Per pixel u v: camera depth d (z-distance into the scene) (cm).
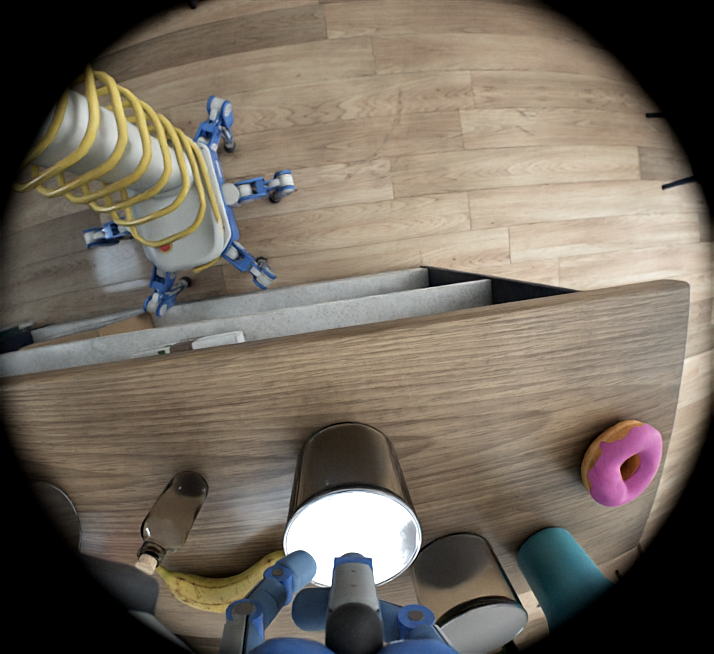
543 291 53.8
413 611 13.4
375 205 126.8
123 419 28.6
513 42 116.2
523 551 34.4
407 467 31.7
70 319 126.9
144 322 112.1
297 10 109.0
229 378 28.5
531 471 33.0
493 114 122.2
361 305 71.7
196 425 29.2
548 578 29.6
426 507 32.9
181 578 30.9
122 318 109.5
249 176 121.2
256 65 112.6
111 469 29.6
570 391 31.3
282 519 32.0
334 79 115.9
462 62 117.1
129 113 112.2
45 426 28.2
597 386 31.5
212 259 97.8
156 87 111.1
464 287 72.4
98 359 69.9
